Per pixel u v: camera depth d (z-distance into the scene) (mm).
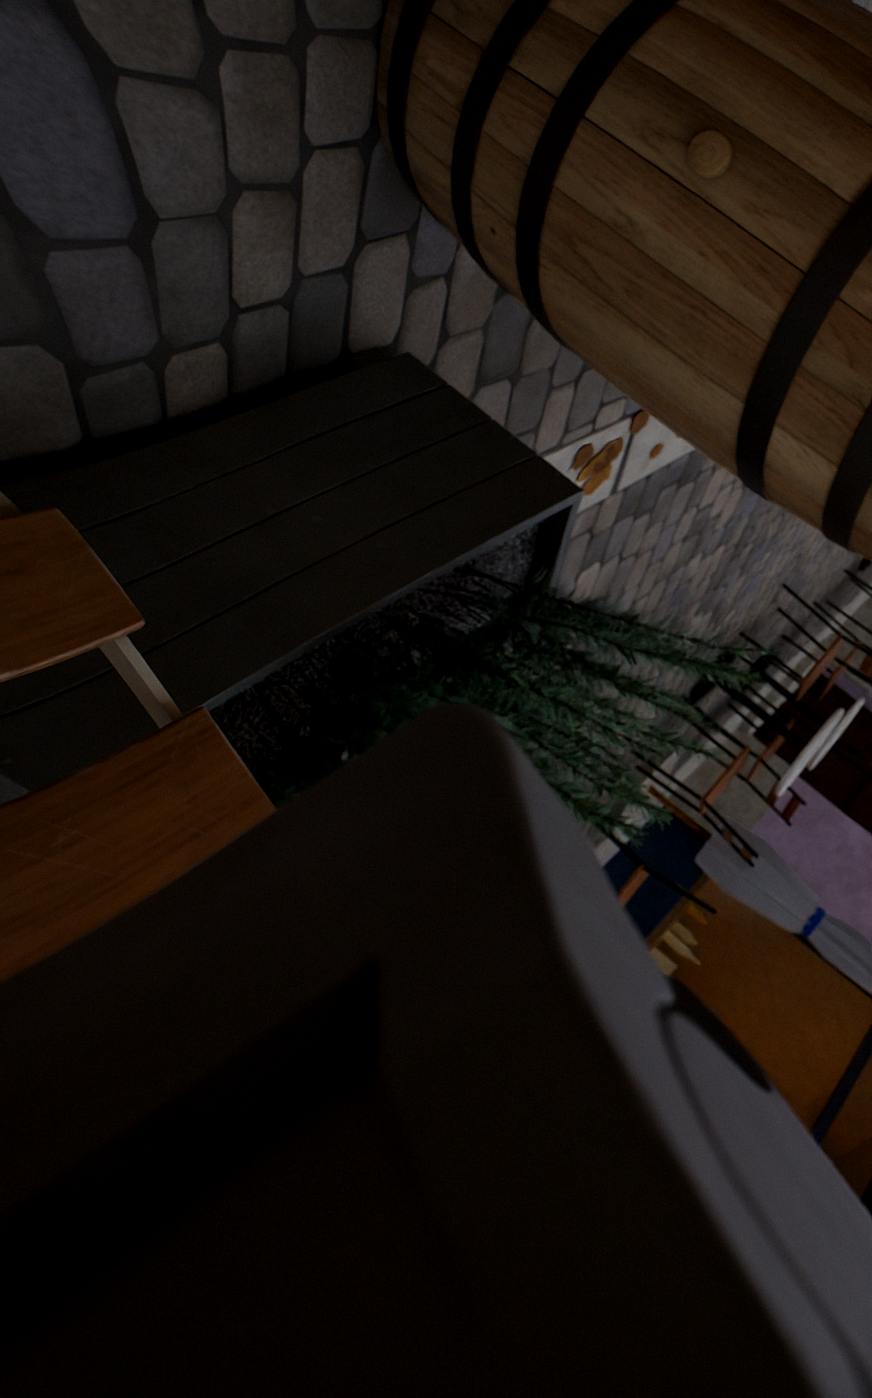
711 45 994
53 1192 59
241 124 1046
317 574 1162
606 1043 52
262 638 1072
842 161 975
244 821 469
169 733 454
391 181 1283
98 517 1073
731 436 1139
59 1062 74
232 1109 62
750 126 980
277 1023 63
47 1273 61
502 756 87
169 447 1179
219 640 1045
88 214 989
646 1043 60
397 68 1110
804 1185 80
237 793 471
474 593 1477
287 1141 58
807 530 5035
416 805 85
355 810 92
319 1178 53
